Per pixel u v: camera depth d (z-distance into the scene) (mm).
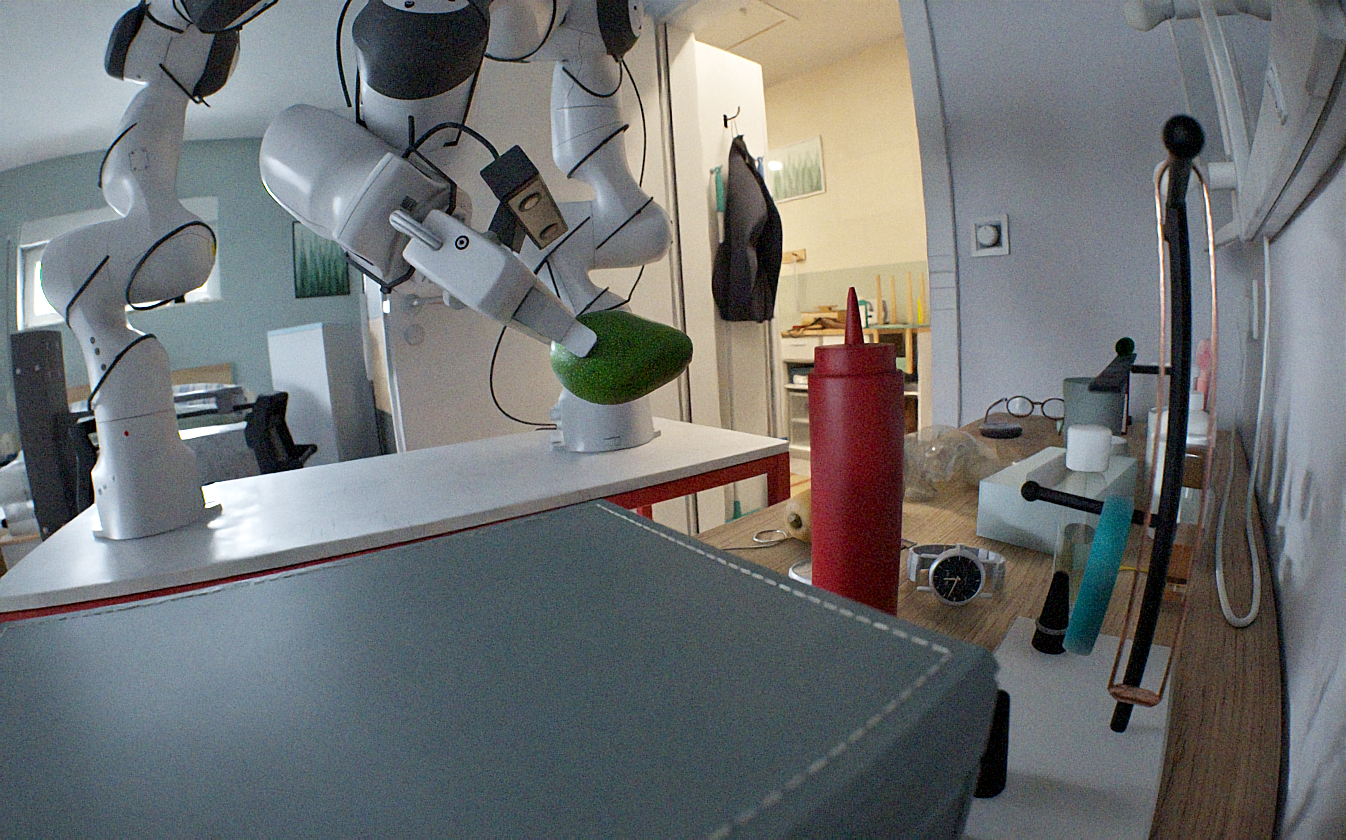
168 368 524
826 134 3633
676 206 1701
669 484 704
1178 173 107
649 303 1647
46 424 932
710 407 1847
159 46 443
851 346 290
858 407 285
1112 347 841
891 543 301
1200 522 123
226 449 1190
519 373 1398
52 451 949
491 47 504
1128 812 137
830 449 297
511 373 1384
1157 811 142
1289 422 301
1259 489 425
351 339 3021
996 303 1003
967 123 972
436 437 1268
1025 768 175
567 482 665
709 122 1924
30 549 1179
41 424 916
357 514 562
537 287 322
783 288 4180
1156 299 766
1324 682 121
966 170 997
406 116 347
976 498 540
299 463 1280
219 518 546
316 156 320
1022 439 773
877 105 3285
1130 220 776
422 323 1224
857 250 3627
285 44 2318
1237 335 663
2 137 1561
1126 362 180
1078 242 857
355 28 297
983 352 1041
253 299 3571
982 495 440
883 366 286
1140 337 799
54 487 948
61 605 310
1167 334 760
